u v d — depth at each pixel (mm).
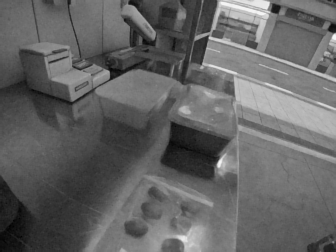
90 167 236
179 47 1786
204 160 292
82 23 540
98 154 260
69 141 268
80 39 561
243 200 1188
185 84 560
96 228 170
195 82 593
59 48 341
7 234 141
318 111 3245
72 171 223
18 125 271
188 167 273
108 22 670
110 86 459
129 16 499
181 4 1449
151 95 454
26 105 323
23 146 237
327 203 1245
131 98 423
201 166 279
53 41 458
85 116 332
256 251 884
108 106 376
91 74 416
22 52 320
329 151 1967
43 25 407
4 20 312
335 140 2274
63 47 351
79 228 165
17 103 323
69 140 270
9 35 334
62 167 224
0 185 141
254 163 1548
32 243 141
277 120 2424
